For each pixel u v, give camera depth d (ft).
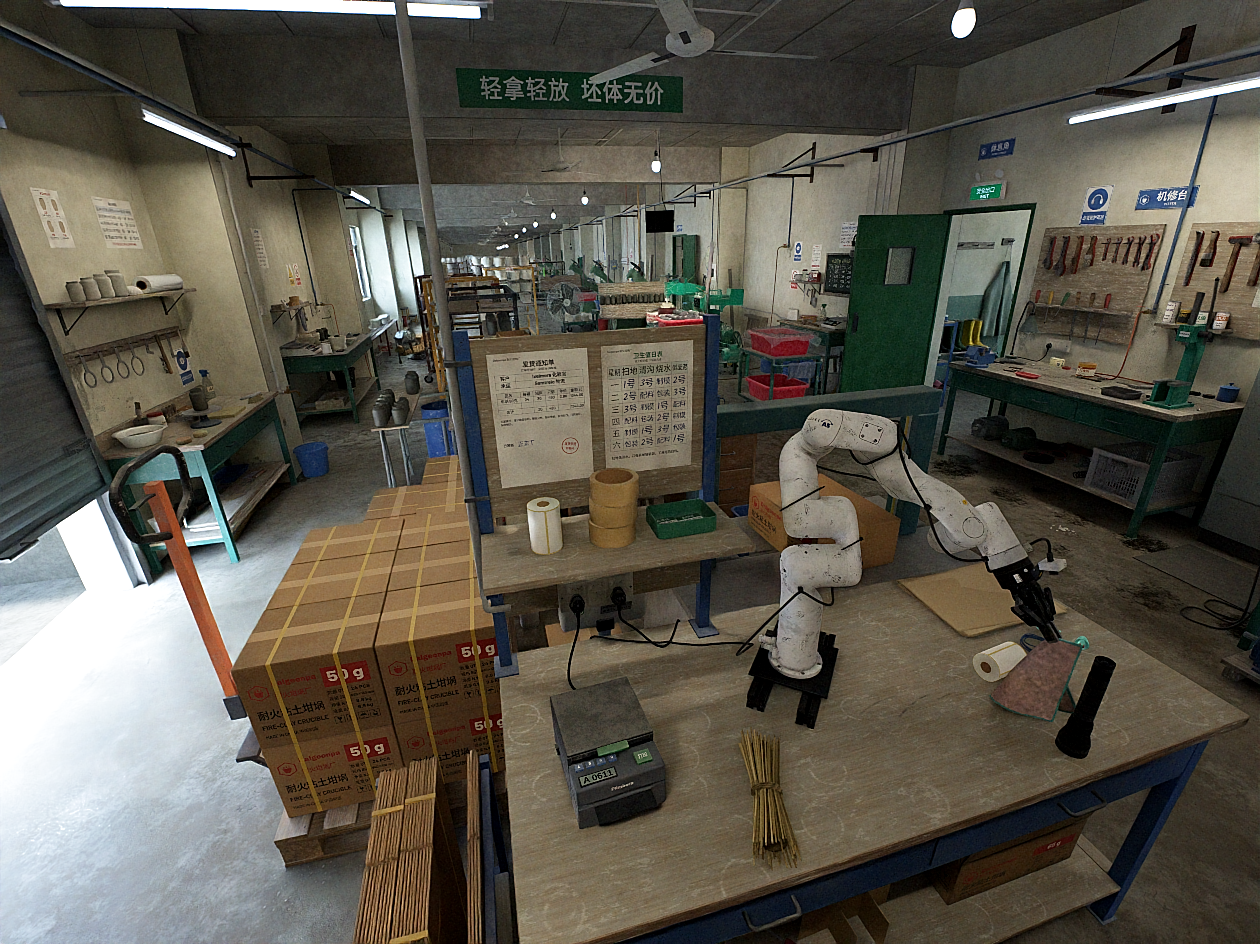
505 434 3.868
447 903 4.104
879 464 3.933
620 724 3.465
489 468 3.933
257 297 14.185
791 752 3.701
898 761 3.601
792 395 18.930
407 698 5.391
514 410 3.823
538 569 3.598
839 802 3.348
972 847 3.576
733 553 3.798
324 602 5.771
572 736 3.388
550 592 4.413
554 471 4.062
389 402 12.154
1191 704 3.917
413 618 5.472
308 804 5.554
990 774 3.479
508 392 3.767
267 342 14.357
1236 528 10.173
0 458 7.621
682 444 4.250
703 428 4.250
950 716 3.929
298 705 5.118
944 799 3.335
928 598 5.190
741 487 10.988
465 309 13.019
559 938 2.713
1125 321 12.466
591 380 3.890
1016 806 3.327
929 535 3.942
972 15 7.102
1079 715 3.495
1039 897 4.561
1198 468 11.131
